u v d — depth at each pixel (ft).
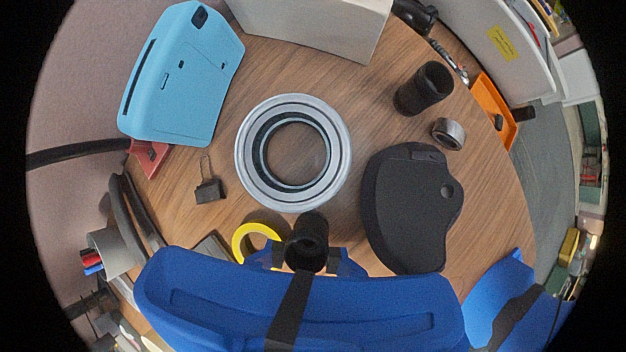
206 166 0.753
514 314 0.319
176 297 0.264
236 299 0.305
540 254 2.931
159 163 0.725
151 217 0.768
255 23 0.640
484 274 0.707
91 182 0.570
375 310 0.318
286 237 0.745
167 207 0.763
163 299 0.234
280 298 0.331
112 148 0.475
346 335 0.269
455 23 0.958
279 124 0.649
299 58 0.738
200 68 0.515
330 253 0.532
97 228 0.738
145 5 0.325
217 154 0.751
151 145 0.712
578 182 2.671
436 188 0.573
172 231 0.763
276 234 0.683
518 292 0.412
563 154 2.846
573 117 2.675
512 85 0.868
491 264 0.712
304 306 0.290
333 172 0.576
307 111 0.577
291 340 0.206
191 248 0.760
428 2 0.990
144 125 0.365
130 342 0.852
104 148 0.426
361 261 0.736
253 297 0.320
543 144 2.944
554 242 2.864
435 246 0.513
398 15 1.033
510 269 0.593
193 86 0.517
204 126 0.654
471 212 0.718
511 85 0.879
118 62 0.409
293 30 0.638
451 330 0.232
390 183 0.597
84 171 0.482
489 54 0.894
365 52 0.632
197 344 0.171
